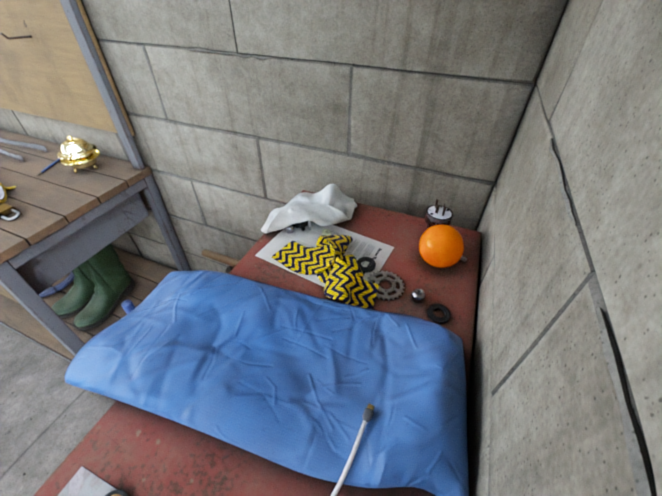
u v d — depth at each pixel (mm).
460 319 531
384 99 706
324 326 492
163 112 989
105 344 473
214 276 569
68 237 1022
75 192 1037
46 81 1083
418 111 694
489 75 602
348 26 645
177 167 1123
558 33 515
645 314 163
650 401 145
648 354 154
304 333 483
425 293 573
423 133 719
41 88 1117
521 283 369
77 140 1088
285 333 483
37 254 906
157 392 401
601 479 161
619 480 149
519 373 303
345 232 701
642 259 177
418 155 755
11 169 1150
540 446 229
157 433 398
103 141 1200
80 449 384
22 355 1451
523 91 599
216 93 870
